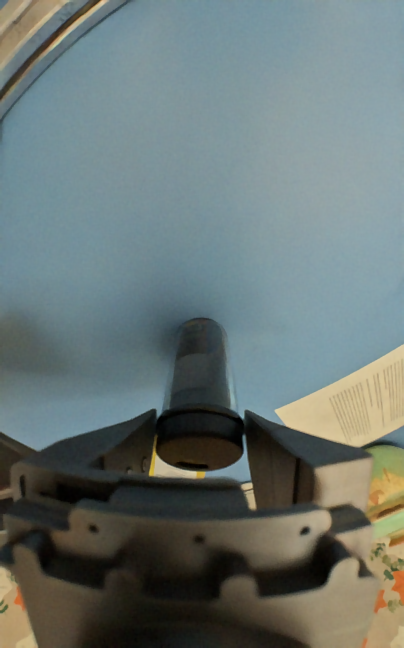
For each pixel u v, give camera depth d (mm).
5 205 137
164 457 108
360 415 260
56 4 54
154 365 214
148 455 102
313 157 122
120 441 72
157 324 190
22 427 301
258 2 71
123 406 249
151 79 100
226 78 100
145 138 120
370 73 87
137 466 86
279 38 83
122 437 76
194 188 137
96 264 164
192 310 183
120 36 84
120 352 207
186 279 170
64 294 177
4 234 149
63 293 177
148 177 133
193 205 142
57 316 188
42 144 117
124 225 149
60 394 245
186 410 106
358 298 173
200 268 165
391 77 85
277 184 133
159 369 216
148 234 153
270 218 145
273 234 150
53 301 181
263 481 82
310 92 100
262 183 133
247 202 140
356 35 75
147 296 177
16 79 84
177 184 135
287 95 103
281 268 163
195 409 105
